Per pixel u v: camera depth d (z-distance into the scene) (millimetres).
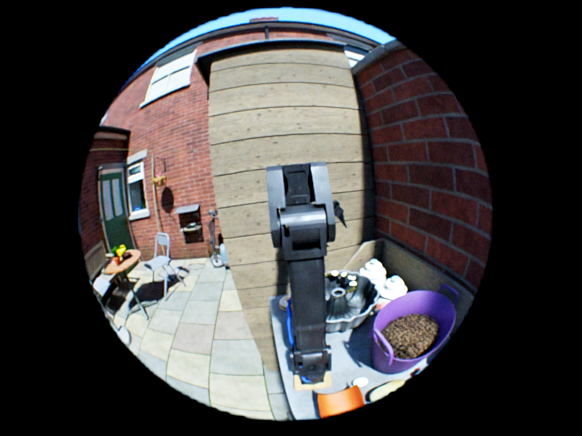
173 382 528
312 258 252
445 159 337
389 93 484
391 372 212
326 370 258
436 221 421
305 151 695
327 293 643
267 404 590
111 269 1101
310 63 607
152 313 1504
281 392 739
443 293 330
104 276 1323
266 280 782
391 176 637
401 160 555
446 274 358
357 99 674
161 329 1277
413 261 509
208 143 2815
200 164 2869
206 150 2836
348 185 749
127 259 1405
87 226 1175
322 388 253
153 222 2909
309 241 251
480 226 209
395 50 280
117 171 2294
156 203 2853
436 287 372
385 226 728
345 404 160
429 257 455
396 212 640
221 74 567
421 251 500
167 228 2983
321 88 644
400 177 582
